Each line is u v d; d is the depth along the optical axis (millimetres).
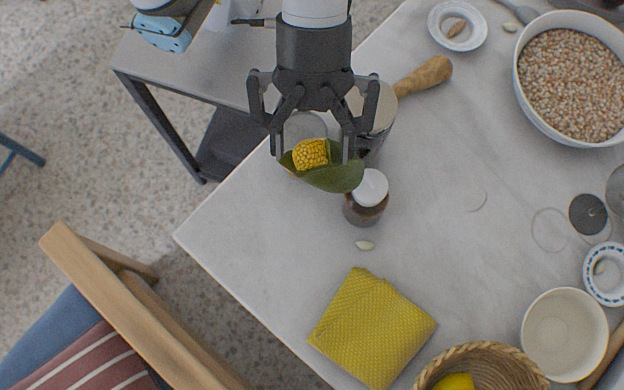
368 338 791
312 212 873
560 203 871
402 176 885
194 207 1700
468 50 910
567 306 813
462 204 873
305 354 822
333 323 803
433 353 819
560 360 799
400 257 854
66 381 1072
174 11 748
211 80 938
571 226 862
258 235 865
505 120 905
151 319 1043
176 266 1658
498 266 849
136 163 1736
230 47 953
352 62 933
